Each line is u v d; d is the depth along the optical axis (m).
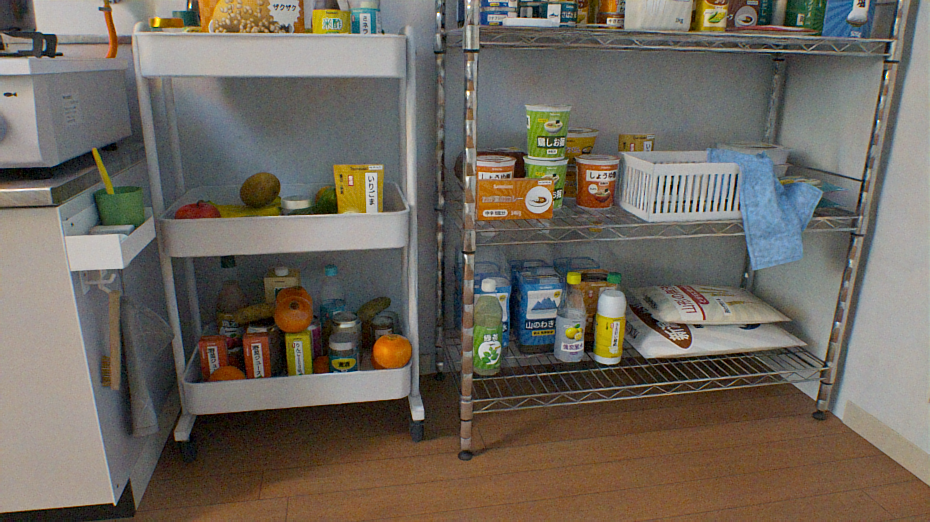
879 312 1.363
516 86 1.503
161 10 1.313
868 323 1.394
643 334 1.495
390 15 1.402
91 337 0.983
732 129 1.643
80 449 1.013
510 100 1.511
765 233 1.278
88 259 0.918
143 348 1.126
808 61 1.537
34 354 0.953
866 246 1.391
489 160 1.277
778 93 1.592
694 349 1.445
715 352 1.459
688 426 1.455
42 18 1.274
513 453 1.349
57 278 0.926
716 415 1.501
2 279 0.912
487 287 1.340
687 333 1.477
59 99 0.950
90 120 1.069
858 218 1.335
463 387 1.275
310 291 1.560
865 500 1.204
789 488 1.240
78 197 0.958
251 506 1.175
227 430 1.416
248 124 1.415
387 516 1.157
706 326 1.507
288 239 1.160
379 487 1.236
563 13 1.192
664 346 1.441
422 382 1.642
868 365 1.399
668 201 1.309
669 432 1.431
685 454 1.350
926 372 1.252
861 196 1.326
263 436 1.396
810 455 1.346
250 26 1.060
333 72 1.087
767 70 1.611
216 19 1.059
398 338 1.274
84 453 1.017
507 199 1.242
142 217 1.045
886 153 1.325
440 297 1.585
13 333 0.938
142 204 1.043
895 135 1.300
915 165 1.256
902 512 1.170
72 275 0.925
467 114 1.110
